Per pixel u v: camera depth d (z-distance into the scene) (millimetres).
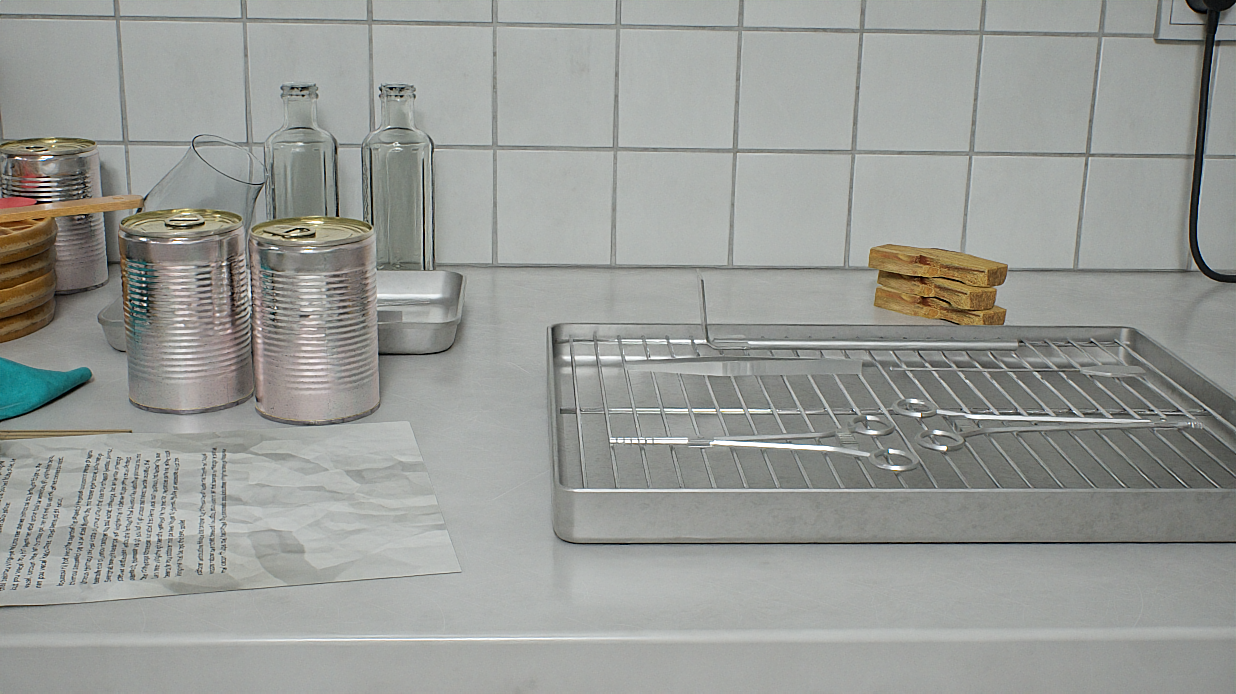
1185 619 675
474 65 1242
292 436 877
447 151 1261
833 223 1295
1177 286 1276
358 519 762
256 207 1265
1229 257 1323
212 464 831
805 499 735
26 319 1060
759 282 1258
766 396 894
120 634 642
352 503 782
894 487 813
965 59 1262
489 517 770
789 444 803
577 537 735
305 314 878
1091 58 1267
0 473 805
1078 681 669
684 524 735
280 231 900
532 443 876
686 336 1019
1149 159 1295
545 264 1293
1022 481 825
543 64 1245
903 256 1165
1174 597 697
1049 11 1255
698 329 1018
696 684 659
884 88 1265
